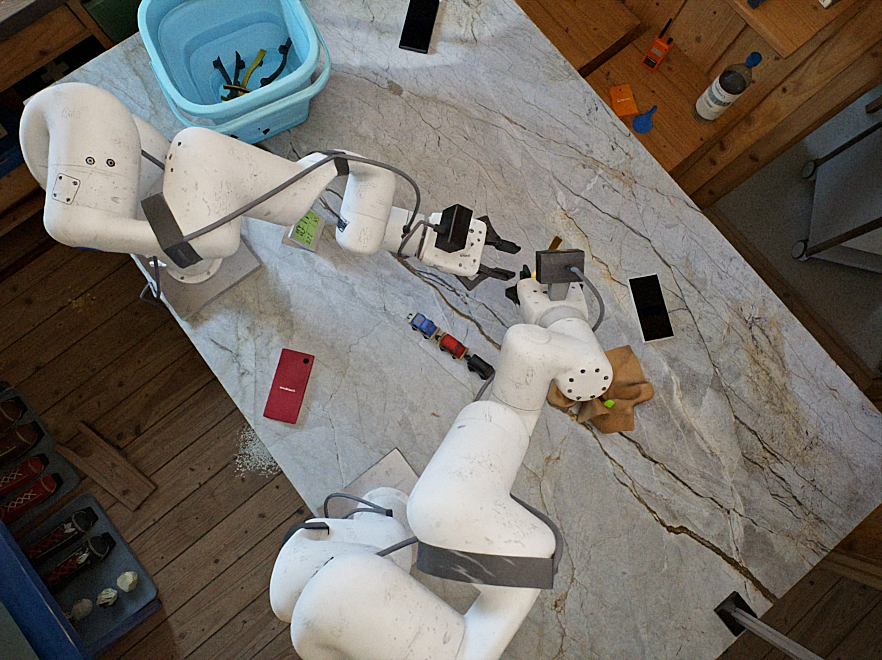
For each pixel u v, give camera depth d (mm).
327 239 1128
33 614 1304
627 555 1033
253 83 1181
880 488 1071
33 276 1907
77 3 1234
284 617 606
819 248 1849
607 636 1006
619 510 1048
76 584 1728
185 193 546
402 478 1031
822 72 1278
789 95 1383
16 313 1881
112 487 1747
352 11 1226
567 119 1195
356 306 1104
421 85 1198
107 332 1879
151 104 1170
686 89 1535
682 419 1083
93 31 1312
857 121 2119
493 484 474
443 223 817
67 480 1784
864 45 1168
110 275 1916
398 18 1227
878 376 1937
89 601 1698
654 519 1047
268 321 1093
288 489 1804
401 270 1121
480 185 1160
